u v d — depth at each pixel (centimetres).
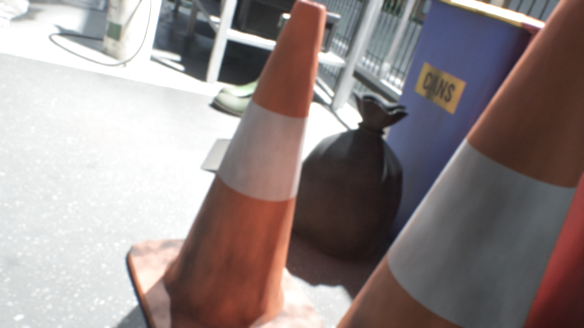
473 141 38.0
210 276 73.8
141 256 84.3
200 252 74.3
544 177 34.6
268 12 196.6
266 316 78.7
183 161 126.5
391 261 42.7
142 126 138.9
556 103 33.6
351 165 97.6
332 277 98.9
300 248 105.3
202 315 74.7
